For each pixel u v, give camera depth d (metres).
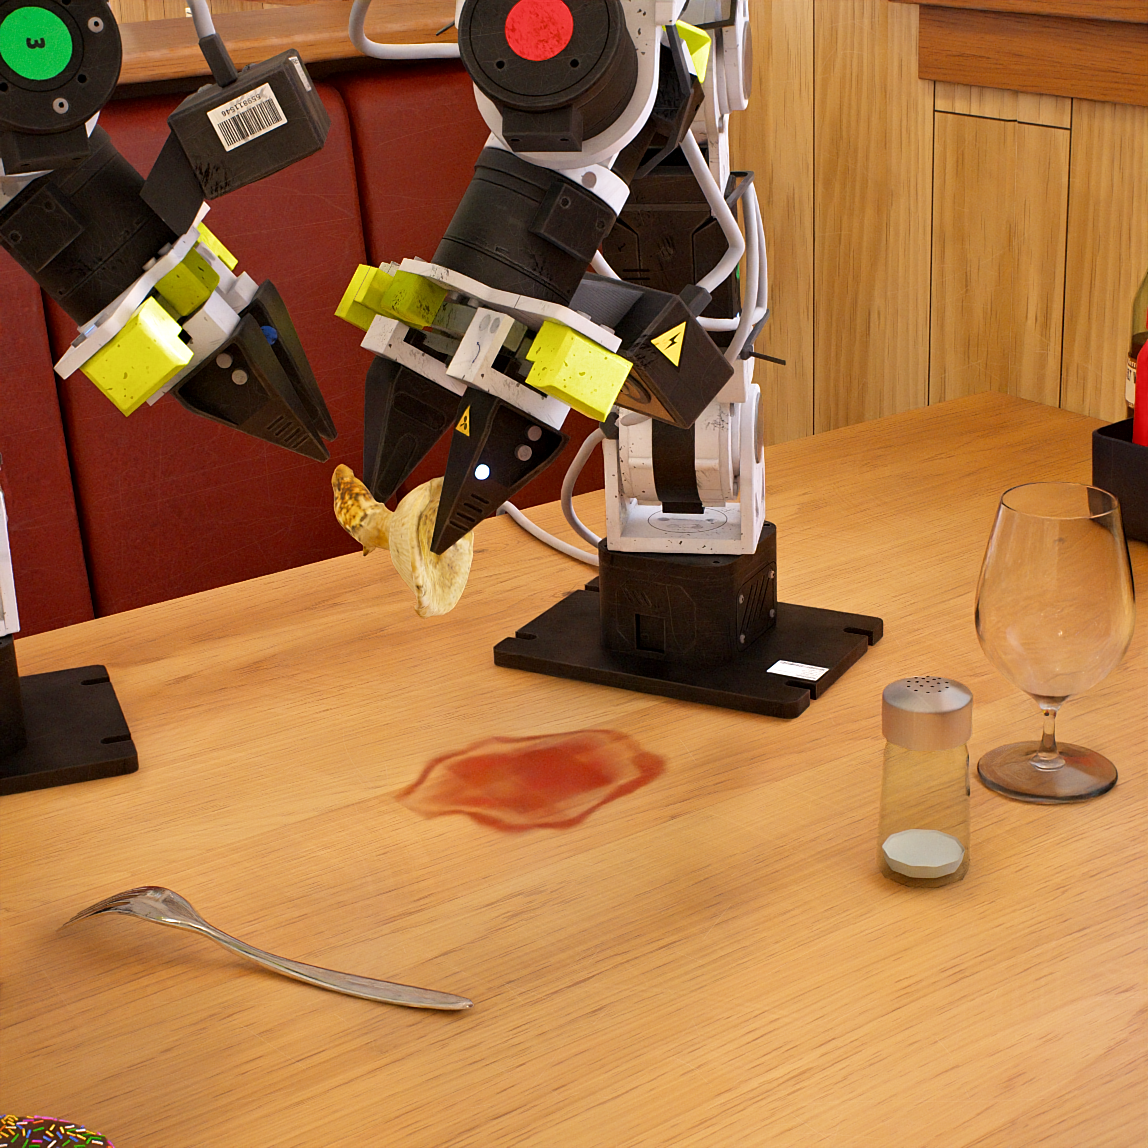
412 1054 0.796
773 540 1.140
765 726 1.063
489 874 0.928
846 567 1.273
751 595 1.125
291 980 0.850
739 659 1.121
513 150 0.729
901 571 1.263
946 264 1.653
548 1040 0.802
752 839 0.949
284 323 0.796
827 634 1.150
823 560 1.286
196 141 0.722
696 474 1.076
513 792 1.003
